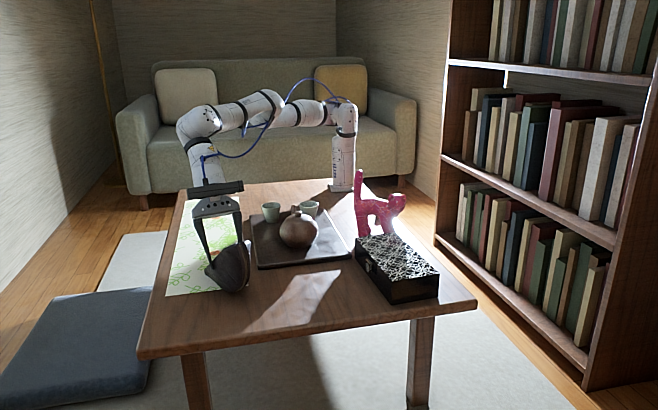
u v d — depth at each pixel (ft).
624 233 3.534
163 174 8.360
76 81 9.760
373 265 3.630
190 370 3.326
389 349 4.702
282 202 5.525
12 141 6.609
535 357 4.586
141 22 14.026
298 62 10.401
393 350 4.686
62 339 4.560
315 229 4.176
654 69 3.354
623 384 4.174
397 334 4.936
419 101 9.290
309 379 4.306
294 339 4.878
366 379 4.295
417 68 9.245
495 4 5.216
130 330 4.702
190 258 4.136
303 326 3.153
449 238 6.778
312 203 4.875
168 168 8.343
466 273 6.239
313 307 3.357
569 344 4.410
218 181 3.538
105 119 11.866
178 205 5.470
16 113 6.819
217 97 9.896
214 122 3.668
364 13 12.261
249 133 9.006
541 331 4.653
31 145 7.232
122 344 4.484
